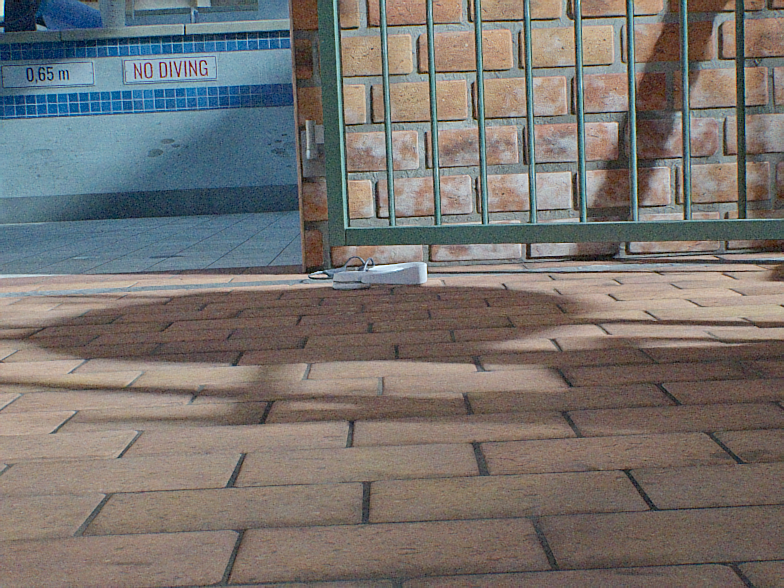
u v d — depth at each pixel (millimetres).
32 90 5768
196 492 1029
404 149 2811
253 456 1138
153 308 2294
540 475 1031
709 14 2782
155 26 5714
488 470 1061
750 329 1743
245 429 1252
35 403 1440
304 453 1141
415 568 817
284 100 5774
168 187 5820
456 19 2778
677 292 2179
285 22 5713
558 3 2773
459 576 799
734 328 1757
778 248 2841
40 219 5829
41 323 2158
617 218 2828
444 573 811
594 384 1403
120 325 2079
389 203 2704
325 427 1244
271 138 5797
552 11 2775
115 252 3723
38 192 5820
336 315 2085
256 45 5746
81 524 958
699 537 854
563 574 794
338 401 1369
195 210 5826
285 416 1303
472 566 816
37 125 5786
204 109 5778
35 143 5795
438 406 1319
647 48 2787
